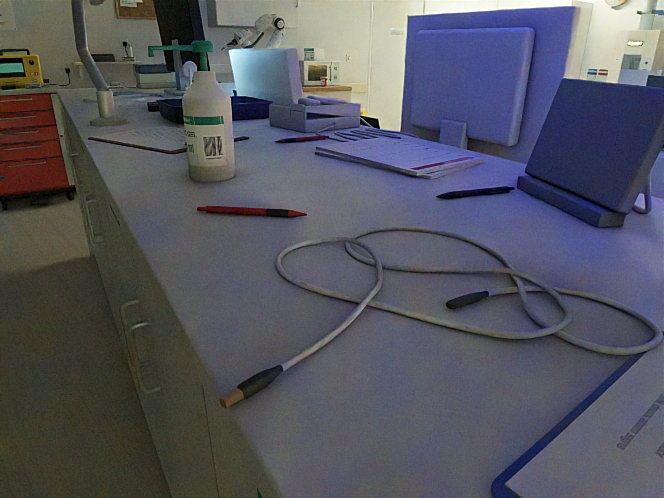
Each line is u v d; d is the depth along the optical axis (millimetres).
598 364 297
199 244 474
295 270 421
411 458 226
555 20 865
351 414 254
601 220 537
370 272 420
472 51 1008
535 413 255
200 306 359
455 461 224
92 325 2180
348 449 231
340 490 208
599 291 392
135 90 2406
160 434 1064
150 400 1103
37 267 2751
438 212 583
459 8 6166
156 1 2188
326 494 206
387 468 220
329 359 300
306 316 348
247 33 4245
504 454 228
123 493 1341
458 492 208
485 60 984
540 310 361
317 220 547
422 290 390
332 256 452
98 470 1414
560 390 274
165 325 563
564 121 632
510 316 353
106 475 1398
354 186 689
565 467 215
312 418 251
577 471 213
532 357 304
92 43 4073
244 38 4247
